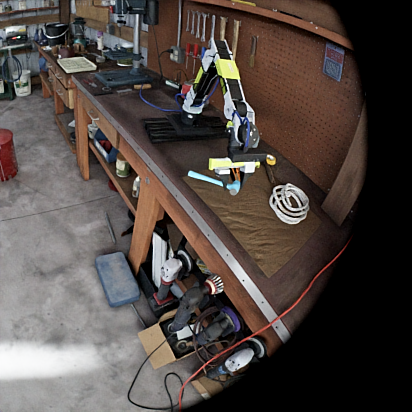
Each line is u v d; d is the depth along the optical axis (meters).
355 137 0.480
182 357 0.880
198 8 1.325
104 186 2.274
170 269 0.833
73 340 1.133
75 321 1.245
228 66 0.739
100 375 0.926
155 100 1.508
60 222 1.939
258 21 0.934
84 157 2.216
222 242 0.648
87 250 1.707
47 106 3.745
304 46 0.718
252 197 0.778
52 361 1.010
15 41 3.731
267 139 1.061
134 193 1.541
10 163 2.319
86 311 1.303
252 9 0.810
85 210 2.040
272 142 1.030
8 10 3.726
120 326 1.199
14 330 1.177
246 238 0.635
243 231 0.660
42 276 1.528
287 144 0.933
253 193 0.794
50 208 2.069
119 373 0.928
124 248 1.703
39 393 0.819
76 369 0.966
